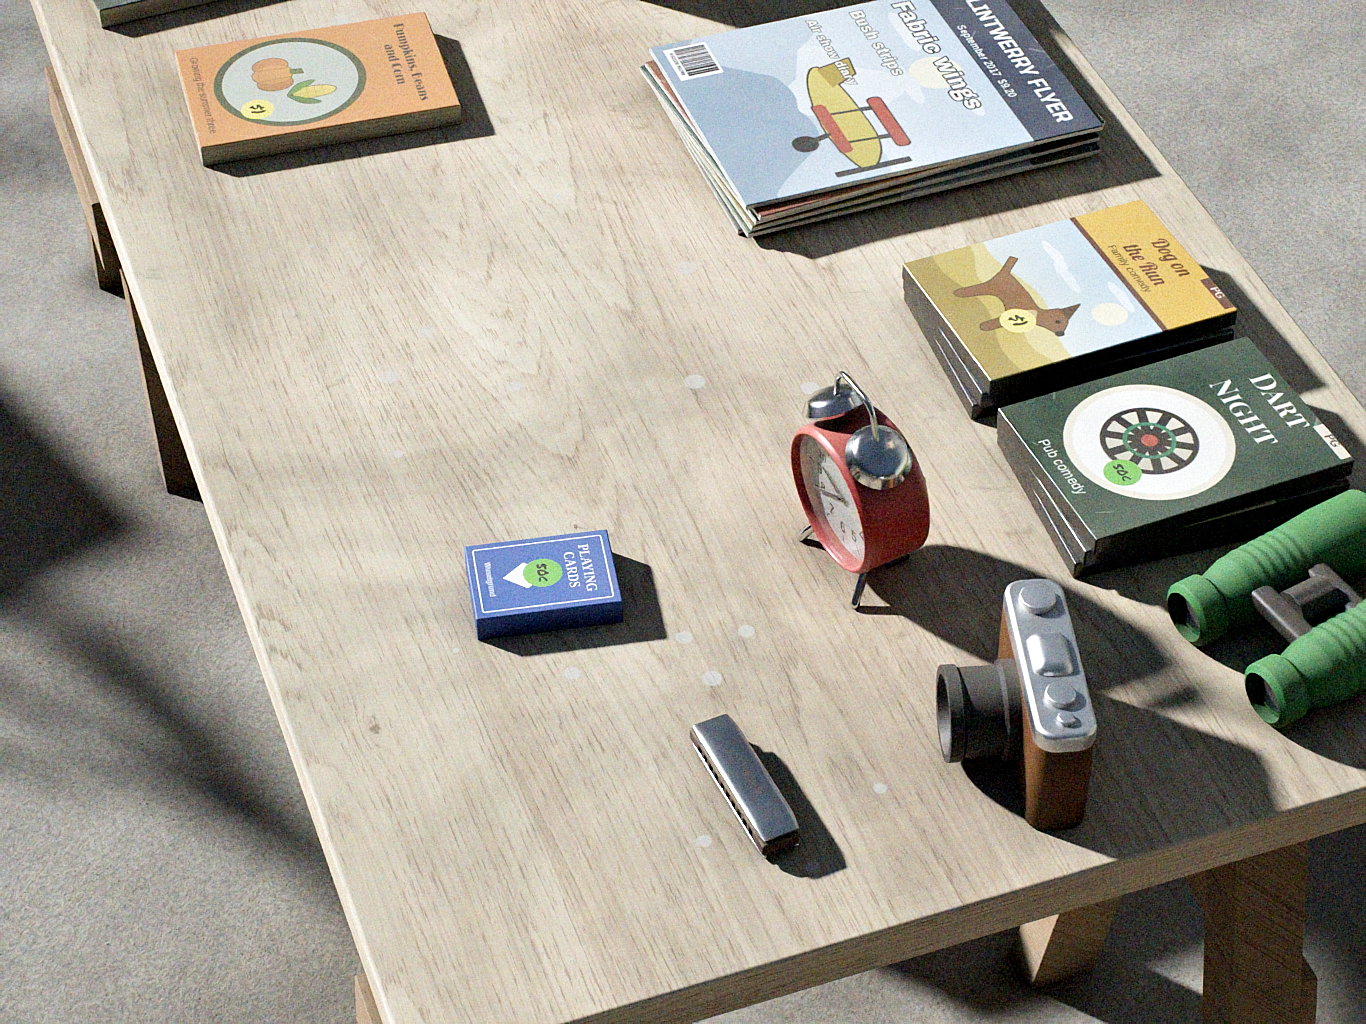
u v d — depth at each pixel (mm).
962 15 2244
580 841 1680
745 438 1933
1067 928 2456
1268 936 2097
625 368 1985
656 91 2191
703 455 1921
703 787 1710
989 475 1907
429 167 2151
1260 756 1729
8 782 2713
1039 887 1659
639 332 2013
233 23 2287
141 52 2258
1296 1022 2153
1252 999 2124
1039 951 2496
